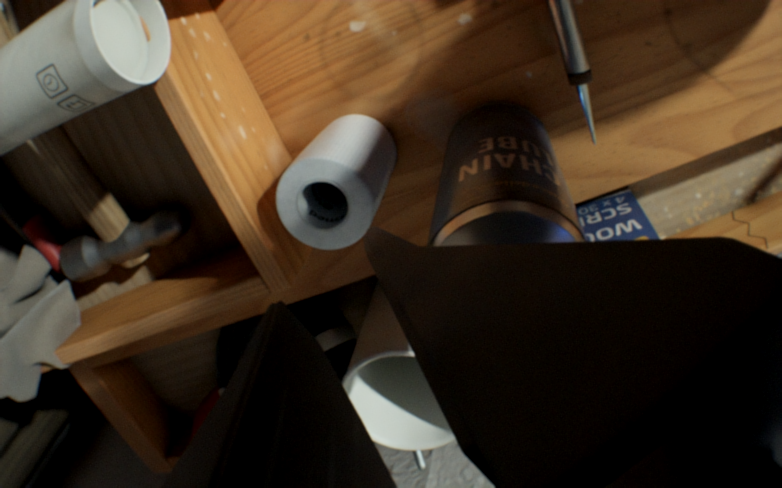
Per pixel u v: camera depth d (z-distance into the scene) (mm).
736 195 331
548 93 280
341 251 337
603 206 302
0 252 346
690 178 332
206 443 61
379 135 283
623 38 261
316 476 67
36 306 330
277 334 87
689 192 336
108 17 202
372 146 265
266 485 57
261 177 275
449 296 53
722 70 258
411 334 52
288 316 98
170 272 354
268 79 298
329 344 366
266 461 60
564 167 296
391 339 296
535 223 161
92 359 418
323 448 74
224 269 302
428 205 317
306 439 72
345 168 233
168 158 318
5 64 192
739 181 327
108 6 202
